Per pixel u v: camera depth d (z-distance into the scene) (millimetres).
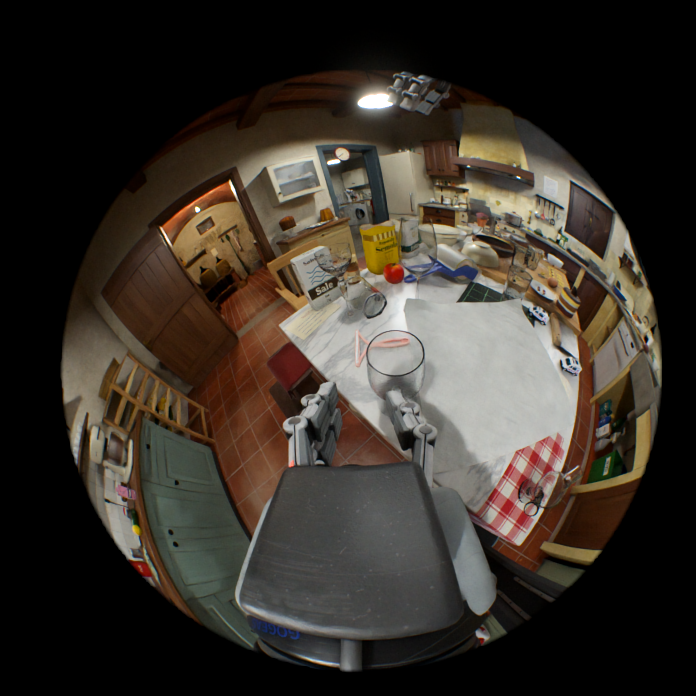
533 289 365
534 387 240
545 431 189
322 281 428
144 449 393
